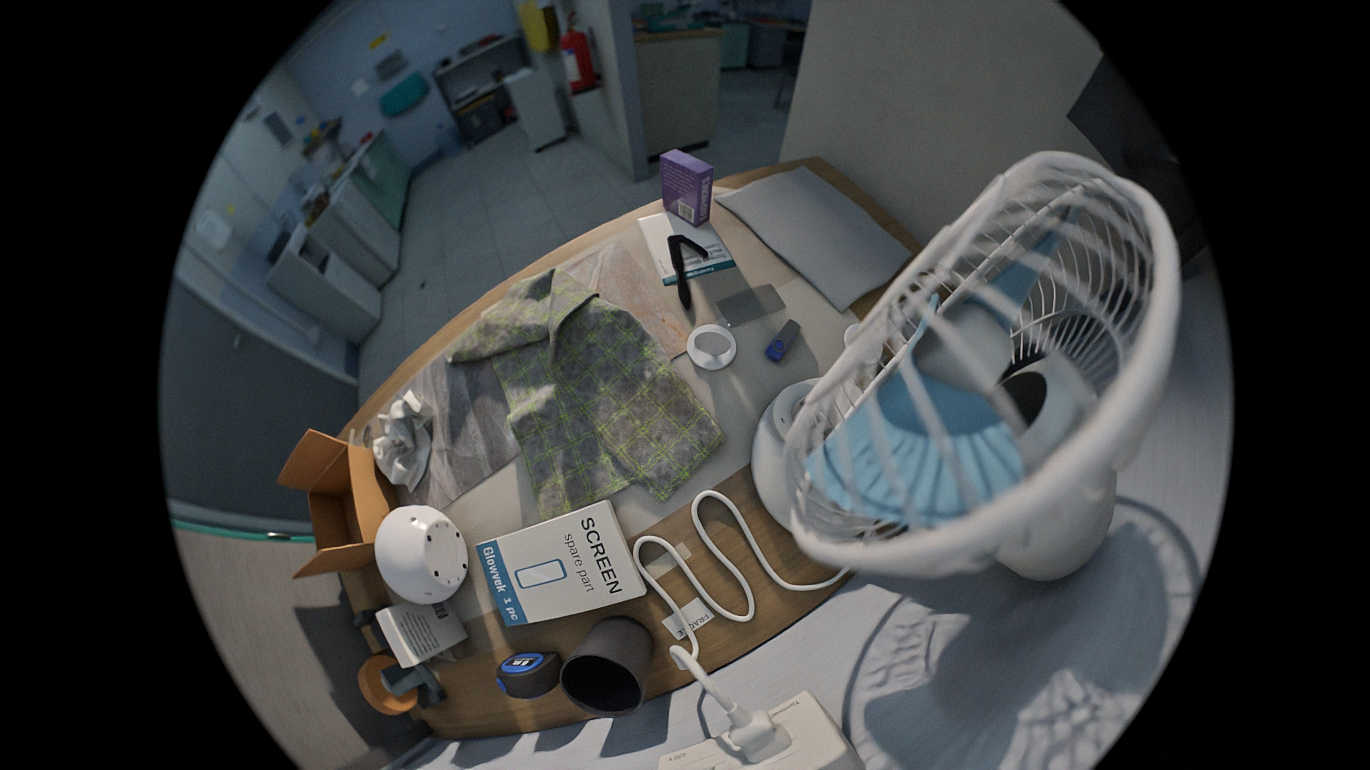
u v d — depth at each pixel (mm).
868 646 173
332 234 794
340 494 279
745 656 264
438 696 195
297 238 491
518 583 267
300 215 581
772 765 83
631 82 940
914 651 134
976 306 91
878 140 384
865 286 389
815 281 388
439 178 1832
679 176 346
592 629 249
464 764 121
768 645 263
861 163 457
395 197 1470
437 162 1976
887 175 426
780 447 306
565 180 1620
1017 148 166
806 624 262
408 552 191
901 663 132
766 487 302
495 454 322
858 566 65
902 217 462
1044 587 82
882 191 463
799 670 195
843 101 373
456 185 1737
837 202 442
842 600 263
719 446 319
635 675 181
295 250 493
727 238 412
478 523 299
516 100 1246
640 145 1334
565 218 1499
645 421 330
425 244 1525
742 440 332
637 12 1531
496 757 151
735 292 384
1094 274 150
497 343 347
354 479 226
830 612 256
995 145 198
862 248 407
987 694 58
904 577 224
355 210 903
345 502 285
